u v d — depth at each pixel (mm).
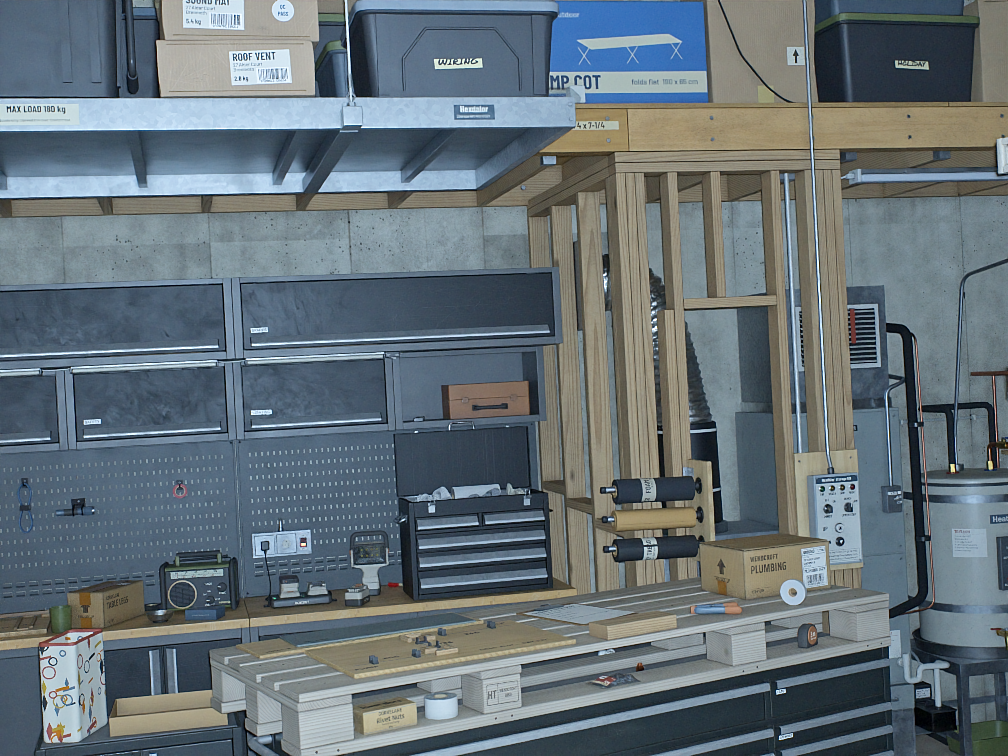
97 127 3315
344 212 5957
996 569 6048
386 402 5729
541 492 5604
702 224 6348
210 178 4488
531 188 6115
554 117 3586
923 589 5852
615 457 6240
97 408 5446
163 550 5690
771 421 5930
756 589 4166
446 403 5874
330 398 5664
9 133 3629
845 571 5085
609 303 5724
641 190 4908
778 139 5034
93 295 5134
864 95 5261
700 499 4833
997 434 6670
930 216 6626
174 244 5787
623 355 4908
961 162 5863
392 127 3486
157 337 5188
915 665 6589
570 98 3597
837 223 5088
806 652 3981
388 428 5719
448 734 3416
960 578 6096
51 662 3894
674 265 4935
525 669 3947
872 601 4112
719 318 6365
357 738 3278
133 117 3335
